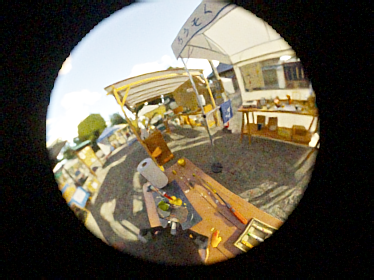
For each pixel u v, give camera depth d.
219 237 0.105
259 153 0.947
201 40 0.657
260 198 0.427
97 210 0.620
